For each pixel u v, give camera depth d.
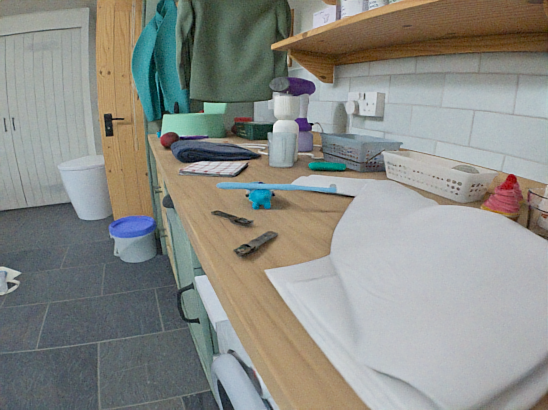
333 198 0.538
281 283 0.265
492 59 0.552
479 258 0.235
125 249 1.826
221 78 1.217
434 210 0.330
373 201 0.458
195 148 0.811
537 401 0.127
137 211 2.343
